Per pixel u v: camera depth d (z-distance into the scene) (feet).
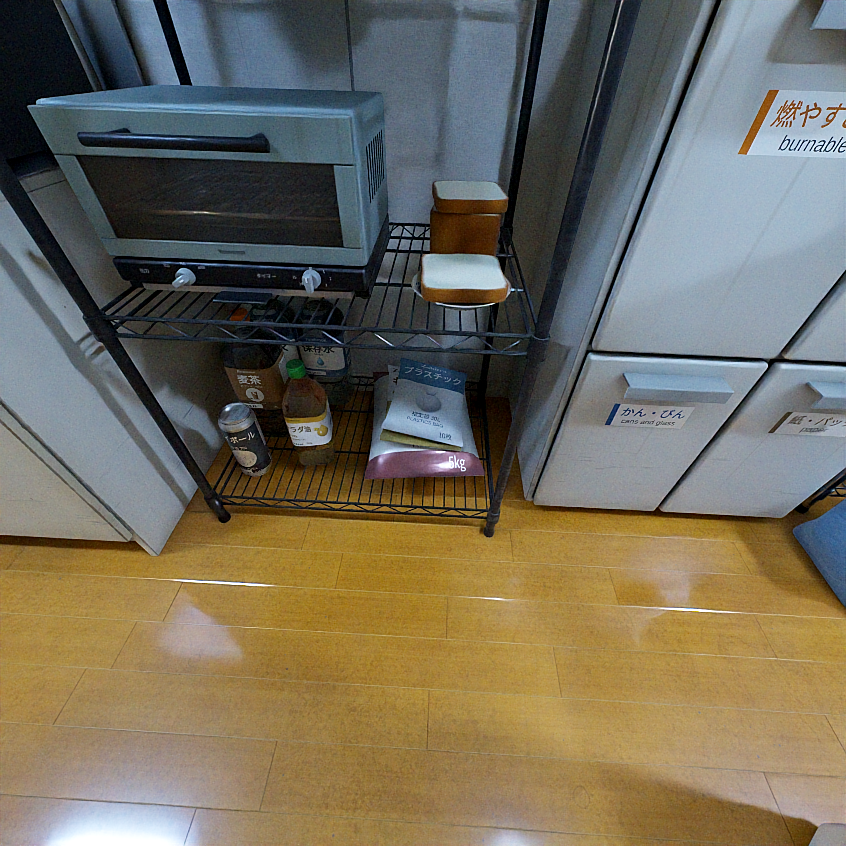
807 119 1.202
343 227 1.468
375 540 2.683
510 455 2.105
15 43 1.637
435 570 2.539
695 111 1.202
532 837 1.686
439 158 2.471
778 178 1.314
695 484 2.500
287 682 2.074
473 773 1.830
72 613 2.298
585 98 1.977
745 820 1.738
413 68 2.177
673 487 2.612
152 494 2.480
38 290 1.715
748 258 1.502
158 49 2.172
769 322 1.685
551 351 2.351
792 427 2.109
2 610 2.301
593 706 2.029
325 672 2.112
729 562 2.626
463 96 2.252
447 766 1.846
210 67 2.216
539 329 1.562
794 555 2.674
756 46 1.097
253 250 1.546
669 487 2.534
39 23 1.728
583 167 1.165
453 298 1.635
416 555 2.611
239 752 1.865
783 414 2.049
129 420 2.263
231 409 2.403
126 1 2.046
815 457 2.269
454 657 2.178
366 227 1.557
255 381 2.556
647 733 1.953
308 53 2.155
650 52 1.351
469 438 2.747
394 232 2.801
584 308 1.849
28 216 1.348
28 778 1.783
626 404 2.051
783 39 1.084
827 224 1.406
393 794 1.773
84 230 1.921
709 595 2.462
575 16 2.007
